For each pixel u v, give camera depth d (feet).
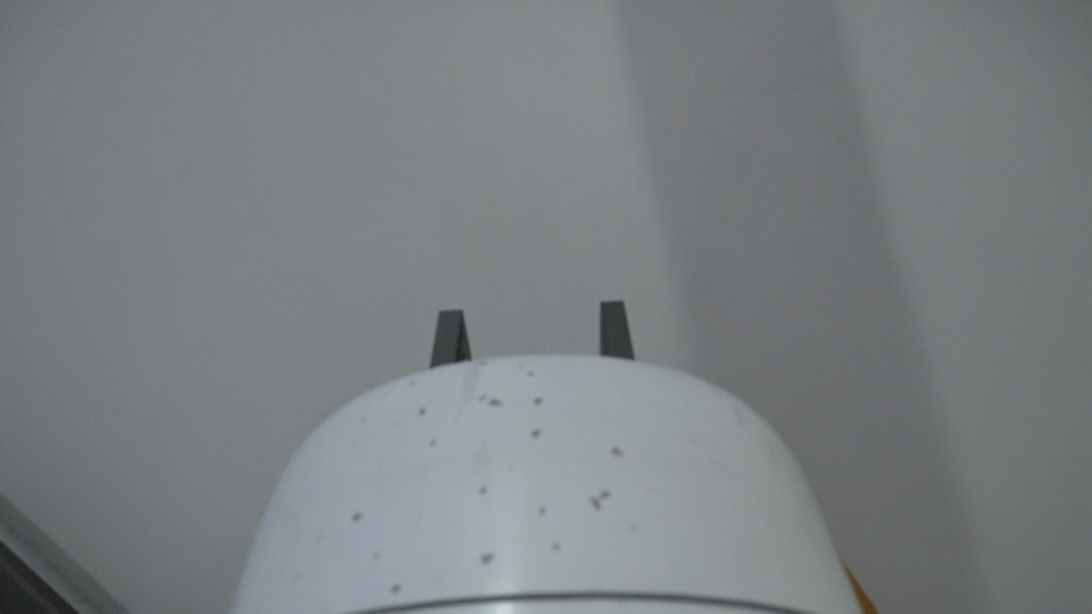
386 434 0.238
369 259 0.650
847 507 0.601
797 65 0.603
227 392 0.668
